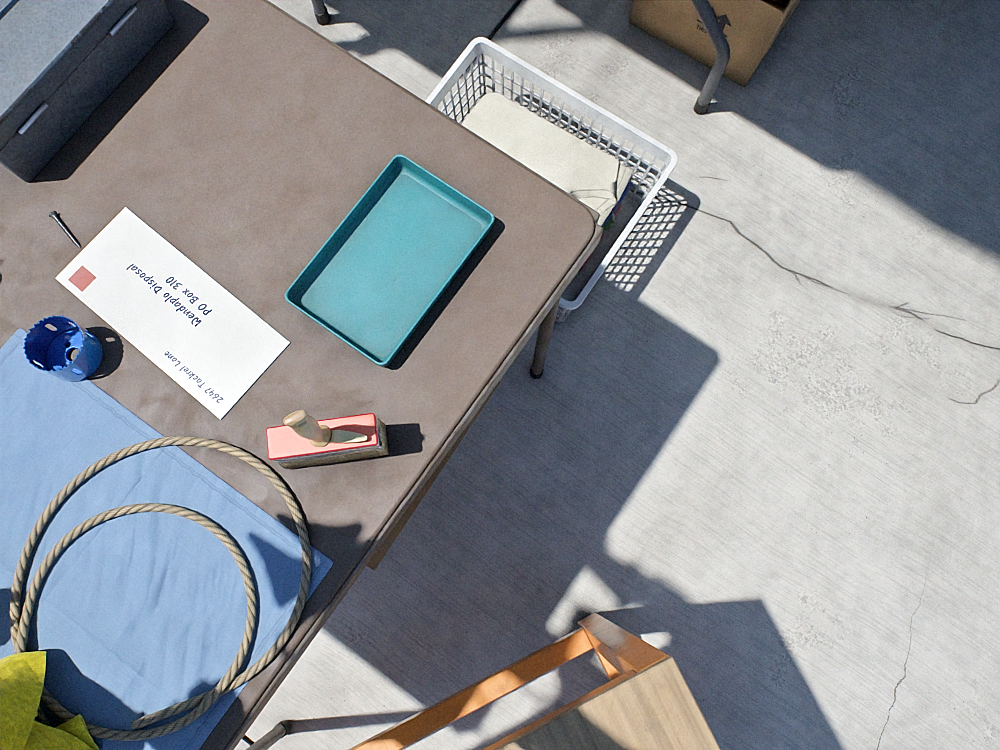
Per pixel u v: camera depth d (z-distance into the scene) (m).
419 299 0.833
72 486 0.784
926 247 1.613
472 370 0.820
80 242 0.850
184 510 0.779
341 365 0.821
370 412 0.810
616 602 1.458
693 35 1.644
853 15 1.731
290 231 0.854
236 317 0.830
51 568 0.774
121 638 0.760
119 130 0.880
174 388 0.815
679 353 1.563
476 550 1.478
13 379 0.816
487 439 1.524
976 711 1.418
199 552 0.778
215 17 0.911
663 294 1.590
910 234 1.619
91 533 0.781
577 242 0.851
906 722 1.414
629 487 1.505
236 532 0.782
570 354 1.562
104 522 0.784
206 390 0.813
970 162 1.655
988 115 1.679
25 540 0.780
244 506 0.788
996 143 1.664
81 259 0.844
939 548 1.481
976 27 1.725
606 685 0.831
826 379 1.552
